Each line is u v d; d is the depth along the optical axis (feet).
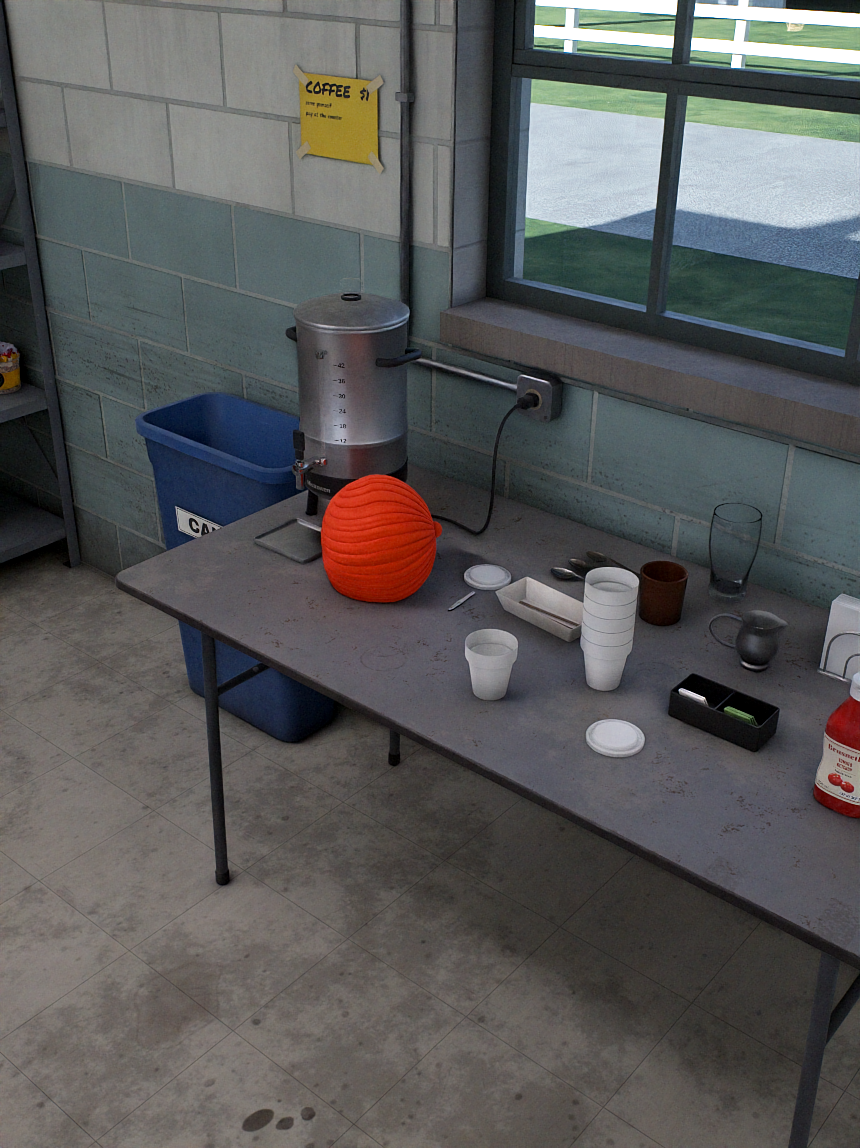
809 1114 5.582
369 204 8.434
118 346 10.934
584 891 8.564
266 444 9.856
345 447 7.575
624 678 6.505
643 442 7.681
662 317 7.724
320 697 10.044
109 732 10.136
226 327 9.880
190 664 10.482
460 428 8.634
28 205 10.973
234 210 9.329
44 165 10.682
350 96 8.175
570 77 7.537
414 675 6.506
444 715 6.187
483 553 7.743
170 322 10.327
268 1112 6.967
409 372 8.757
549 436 8.145
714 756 5.915
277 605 7.137
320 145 8.503
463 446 8.689
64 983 7.779
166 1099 7.034
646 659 6.672
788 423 6.881
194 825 9.127
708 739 6.036
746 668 6.593
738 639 6.556
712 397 7.133
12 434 12.707
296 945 8.087
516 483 8.481
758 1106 7.041
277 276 9.287
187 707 10.464
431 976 7.867
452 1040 7.425
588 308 8.057
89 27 9.650
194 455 9.102
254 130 8.892
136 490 11.586
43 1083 7.119
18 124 10.659
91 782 9.558
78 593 12.165
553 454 8.178
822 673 6.561
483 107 7.918
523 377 7.928
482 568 7.489
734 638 6.876
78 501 12.336
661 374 7.299
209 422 10.097
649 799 5.623
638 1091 7.121
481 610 7.115
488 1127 6.899
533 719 6.166
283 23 8.345
